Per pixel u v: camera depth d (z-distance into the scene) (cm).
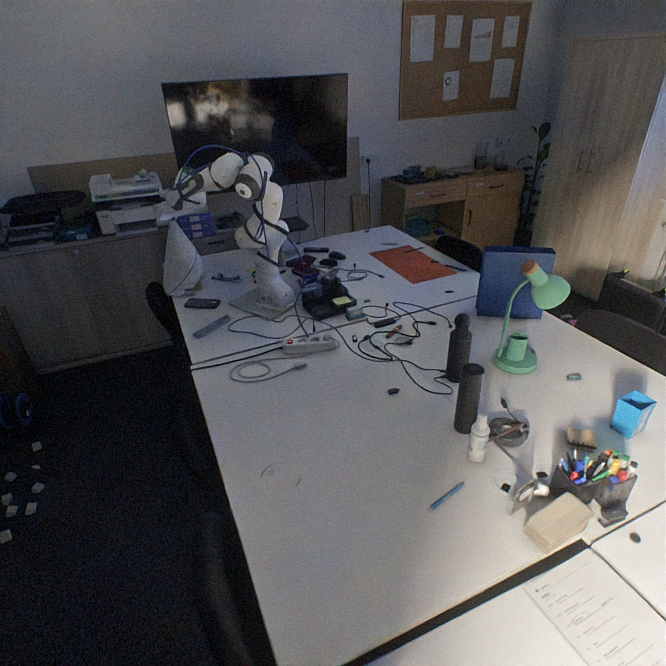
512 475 127.6
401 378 168.4
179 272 232.4
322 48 323.1
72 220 276.8
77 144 295.1
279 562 108.1
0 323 257.4
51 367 305.6
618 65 304.1
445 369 174.9
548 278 158.3
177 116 271.7
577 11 366.8
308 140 309.3
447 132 391.5
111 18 271.8
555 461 133.6
